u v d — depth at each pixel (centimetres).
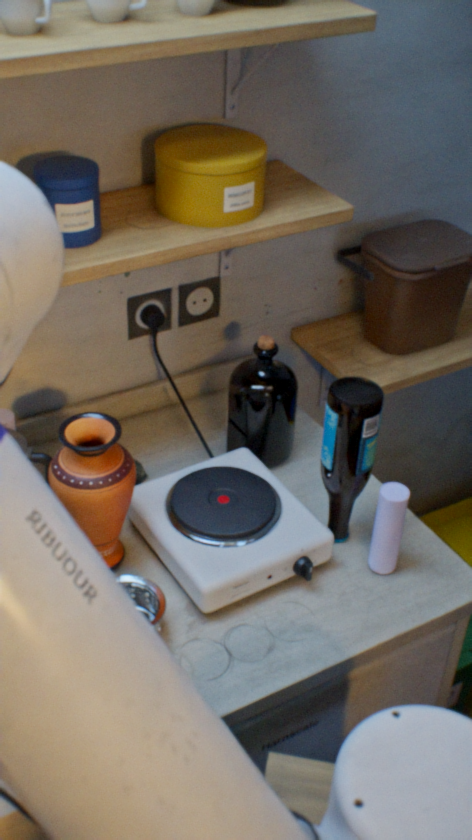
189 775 58.2
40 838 114.1
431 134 162.1
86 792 55.9
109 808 56.3
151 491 135.4
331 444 125.7
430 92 157.1
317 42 141.3
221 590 122.1
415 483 215.3
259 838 60.6
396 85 152.8
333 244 164.3
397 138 158.8
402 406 197.9
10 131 125.2
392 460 206.2
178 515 129.5
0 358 66.9
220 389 167.2
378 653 123.7
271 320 166.5
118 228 127.1
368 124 154.2
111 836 56.9
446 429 210.1
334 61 144.5
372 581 131.3
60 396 152.4
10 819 102.8
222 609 126.4
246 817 60.4
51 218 64.2
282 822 63.3
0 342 61.6
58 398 152.4
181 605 126.7
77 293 143.7
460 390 205.0
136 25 111.6
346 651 121.3
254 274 159.0
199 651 120.6
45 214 63.4
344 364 160.6
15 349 67.7
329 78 145.7
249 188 127.0
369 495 145.8
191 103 136.3
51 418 152.0
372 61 148.0
